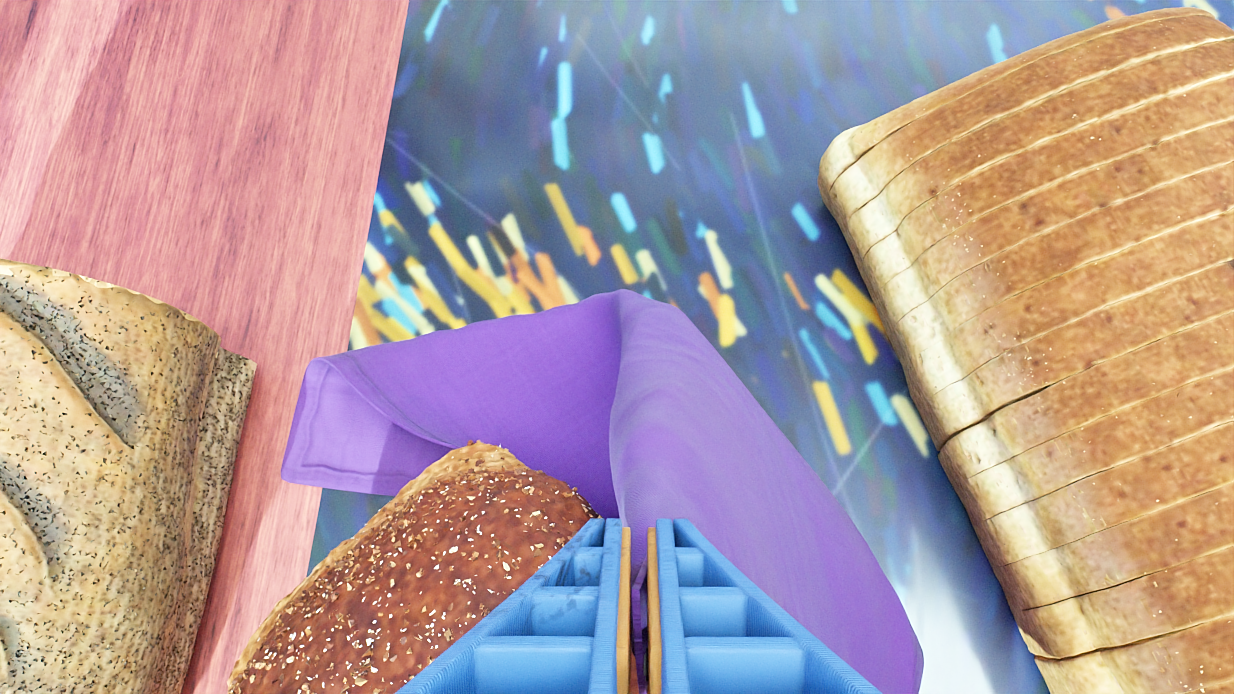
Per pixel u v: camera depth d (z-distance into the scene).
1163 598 0.259
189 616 0.324
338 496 0.352
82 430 0.275
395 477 0.352
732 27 0.399
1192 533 0.259
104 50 0.411
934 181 0.298
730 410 0.240
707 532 0.160
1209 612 0.254
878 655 0.300
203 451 0.332
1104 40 0.301
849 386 0.355
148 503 0.288
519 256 0.375
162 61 0.409
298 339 0.372
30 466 0.268
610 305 0.345
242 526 0.353
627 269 0.371
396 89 0.397
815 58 0.393
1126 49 0.298
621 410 0.219
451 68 0.399
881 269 0.320
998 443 0.292
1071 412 0.274
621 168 0.383
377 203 0.384
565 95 0.393
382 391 0.336
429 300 0.371
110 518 0.278
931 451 0.347
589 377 0.356
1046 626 0.289
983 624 0.330
